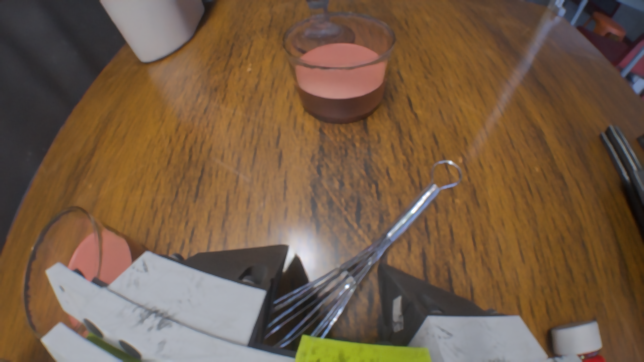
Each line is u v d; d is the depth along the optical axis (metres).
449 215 0.149
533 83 0.209
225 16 0.342
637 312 0.084
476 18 0.288
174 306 0.051
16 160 0.186
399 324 0.083
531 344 0.052
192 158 0.193
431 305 0.081
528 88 0.205
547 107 0.190
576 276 0.111
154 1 0.229
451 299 0.085
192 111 0.224
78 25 0.257
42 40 0.202
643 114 0.175
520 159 0.164
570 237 0.125
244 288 0.065
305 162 0.180
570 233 0.127
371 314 0.124
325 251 0.146
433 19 0.284
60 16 0.220
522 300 0.113
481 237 0.138
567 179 0.149
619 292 0.096
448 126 0.186
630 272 0.099
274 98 0.219
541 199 0.144
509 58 0.233
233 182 0.177
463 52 0.240
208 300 0.057
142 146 0.208
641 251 0.104
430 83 0.214
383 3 0.315
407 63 0.232
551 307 0.105
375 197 0.161
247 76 0.242
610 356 0.077
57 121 0.249
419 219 0.150
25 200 0.192
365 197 0.162
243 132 0.201
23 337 0.109
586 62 0.233
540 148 0.167
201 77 0.253
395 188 0.163
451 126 0.186
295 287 0.136
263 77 0.238
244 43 0.281
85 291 0.051
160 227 0.162
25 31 0.174
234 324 0.052
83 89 0.292
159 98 0.245
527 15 0.304
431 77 0.218
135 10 0.221
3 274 0.140
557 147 0.165
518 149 0.168
